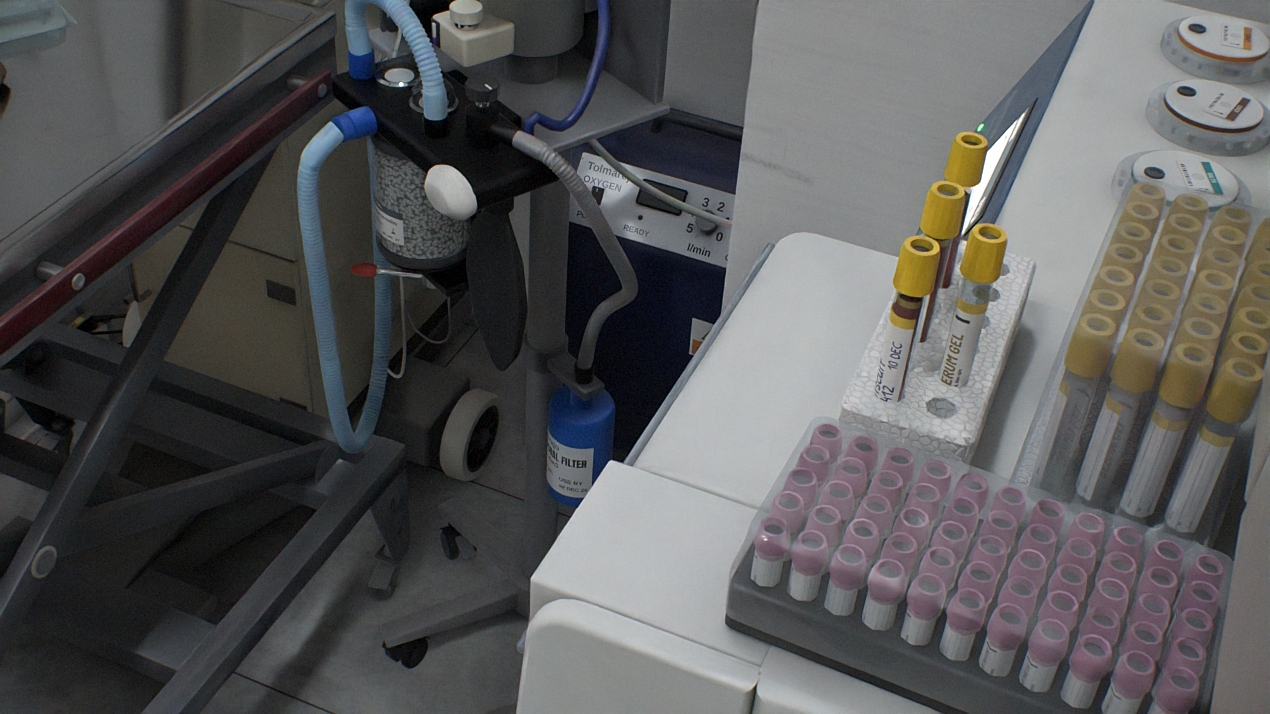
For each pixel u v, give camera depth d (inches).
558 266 71.02
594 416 73.35
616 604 22.89
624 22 63.07
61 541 59.68
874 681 21.82
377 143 59.51
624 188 86.21
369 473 81.85
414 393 96.07
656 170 85.95
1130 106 39.16
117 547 84.19
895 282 23.40
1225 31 41.36
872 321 28.78
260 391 89.35
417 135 57.48
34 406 93.65
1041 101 40.34
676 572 23.48
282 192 79.10
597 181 86.68
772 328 28.42
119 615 73.19
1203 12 43.86
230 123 59.99
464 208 54.79
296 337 85.22
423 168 57.06
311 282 61.80
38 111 57.61
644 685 22.65
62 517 59.27
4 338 49.05
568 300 90.39
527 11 60.98
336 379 65.60
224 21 64.18
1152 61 41.23
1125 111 38.94
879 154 53.89
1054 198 35.43
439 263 62.51
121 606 73.64
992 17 49.27
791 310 28.90
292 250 81.36
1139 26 42.89
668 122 89.61
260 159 64.84
